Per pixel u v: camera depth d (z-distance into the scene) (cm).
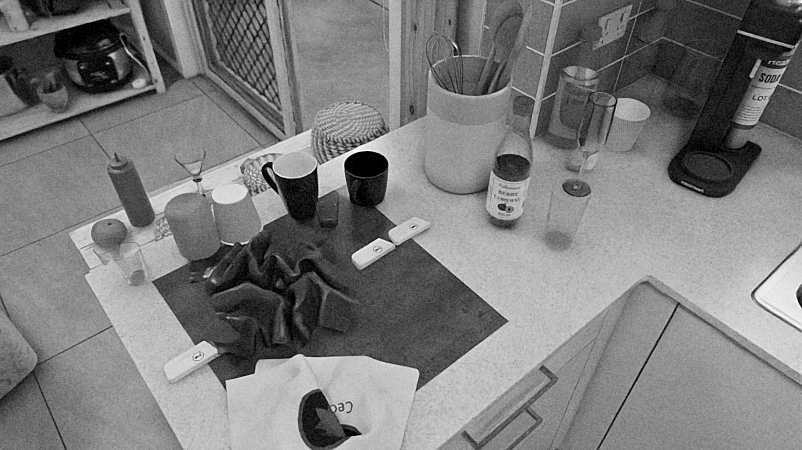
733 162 125.0
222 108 301.4
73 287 214.6
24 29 259.0
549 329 95.6
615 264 106.1
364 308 98.2
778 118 135.3
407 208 116.5
